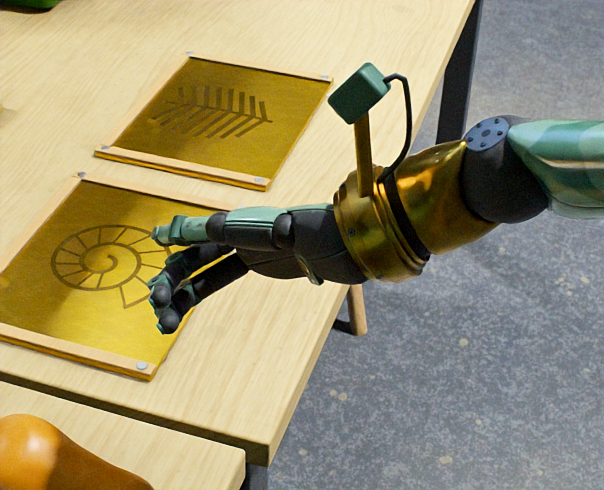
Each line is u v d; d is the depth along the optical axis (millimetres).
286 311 892
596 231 2143
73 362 833
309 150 1096
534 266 2043
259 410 800
